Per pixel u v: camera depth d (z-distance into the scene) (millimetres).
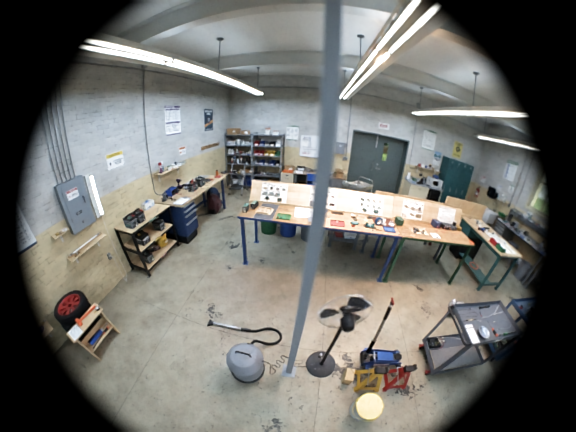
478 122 3862
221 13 1120
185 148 3857
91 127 1567
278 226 4261
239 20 1620
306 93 4954
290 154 5963
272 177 6441
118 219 2376
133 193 2641
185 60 1608
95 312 1368
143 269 2598
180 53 2429
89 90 1330
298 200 3034
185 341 1815
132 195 2624
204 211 4766
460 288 2469
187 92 3376
